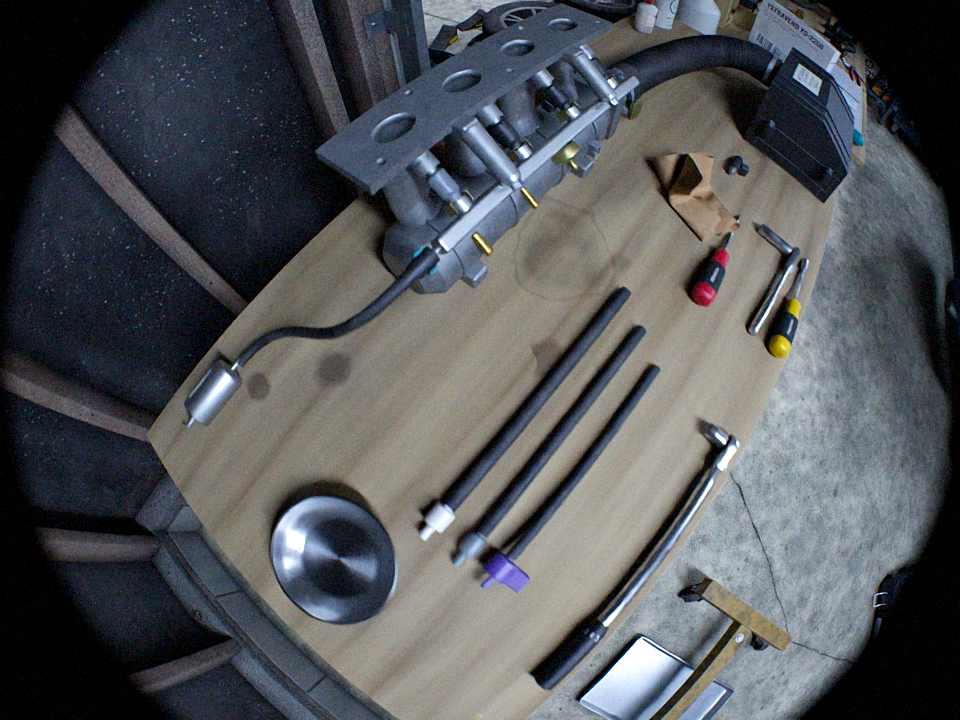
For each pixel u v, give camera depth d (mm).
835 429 1303
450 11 2248
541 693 394
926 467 1188
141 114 460
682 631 1106
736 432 493
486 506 477
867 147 1902
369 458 497
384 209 615
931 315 1458
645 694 1028
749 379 516
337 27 637
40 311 462
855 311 1472
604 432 494
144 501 1016
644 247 585
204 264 719
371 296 568
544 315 553
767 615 1088
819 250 587
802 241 592
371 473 491
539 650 415
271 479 488
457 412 514
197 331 910
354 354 541
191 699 589
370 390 525
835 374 1379
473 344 542
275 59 616
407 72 760
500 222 516
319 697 921
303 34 546
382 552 445
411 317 556
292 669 966
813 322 1458
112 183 436
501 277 572
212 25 453
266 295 574
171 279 749
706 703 984
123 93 402
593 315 551
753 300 555
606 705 1025
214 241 801
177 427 510
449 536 466
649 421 504
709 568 1177
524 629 425
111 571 733
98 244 532
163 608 819
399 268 508
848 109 583
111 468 824
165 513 1016
